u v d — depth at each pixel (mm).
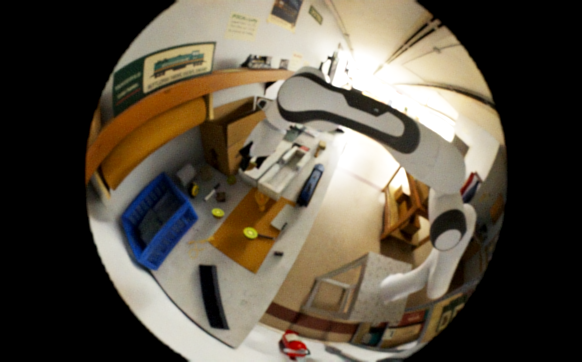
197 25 217
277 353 255
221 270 431
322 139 1350
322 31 1205
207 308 280
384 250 1544
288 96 206
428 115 6279
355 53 3388
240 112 920
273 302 956
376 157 3396
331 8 831
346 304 998
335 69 2932
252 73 497
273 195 727
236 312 315
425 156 161
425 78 1759
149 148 275
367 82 7455
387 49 1647
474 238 704
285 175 870
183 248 430
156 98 190
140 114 161
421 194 1205
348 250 1509
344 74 4152
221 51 485
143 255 215
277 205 729
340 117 190
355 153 3228
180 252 410
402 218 1374
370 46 2011
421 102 5601
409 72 2239
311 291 1102
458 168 122
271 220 660
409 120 147
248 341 299
